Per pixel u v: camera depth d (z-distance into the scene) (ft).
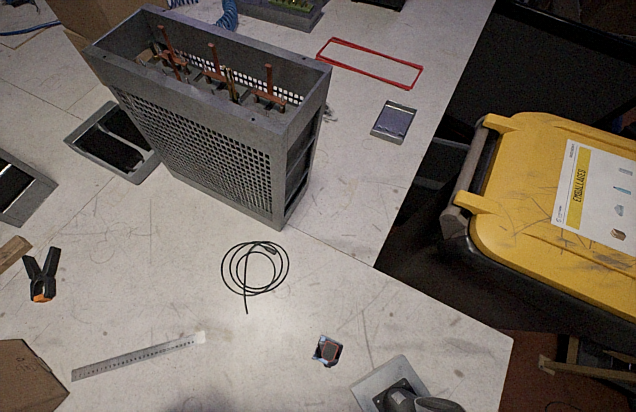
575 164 1.476
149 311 1.623
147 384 1.463
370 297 1.624
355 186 1.954
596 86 3.690
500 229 1.359
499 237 1.348
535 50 3.858
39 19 2.914
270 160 1.050
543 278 1.323
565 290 1.314
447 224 1.574
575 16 6.560
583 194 1.398
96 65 1.128
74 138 2.107
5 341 1.462
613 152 1.506
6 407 1.136
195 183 1.863
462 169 1.646
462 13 2.797
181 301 1.643
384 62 2.509
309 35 2.708
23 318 1.625
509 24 3.855
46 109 2.364
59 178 2.050
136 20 1.210
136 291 1.675
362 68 2.482
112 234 1.843
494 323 2.260
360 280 1.668
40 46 2.746
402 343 1.515
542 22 3.607
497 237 1.352
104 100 2.393
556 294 1.353
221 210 1.899
